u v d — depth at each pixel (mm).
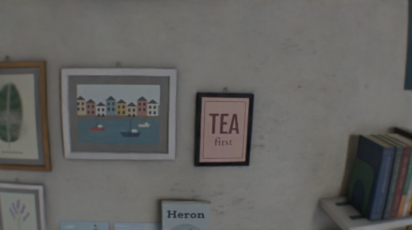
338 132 1027
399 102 1039
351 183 1015
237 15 914
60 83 887
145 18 883
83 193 959
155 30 894
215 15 906
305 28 946
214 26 912
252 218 1048
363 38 976
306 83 980
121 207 983
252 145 997
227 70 942
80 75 875
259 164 1012
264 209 1047
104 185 962
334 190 1069
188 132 963
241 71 948
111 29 877
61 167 934
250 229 1055
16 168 898
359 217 930
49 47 862
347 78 995
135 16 879
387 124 1048
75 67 884
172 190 993
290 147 1015
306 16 939
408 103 1045
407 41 998
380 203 894
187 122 957
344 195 1079
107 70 881
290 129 1003
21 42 847
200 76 935
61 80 868
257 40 935
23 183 928
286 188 1042
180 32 904
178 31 902
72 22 858
